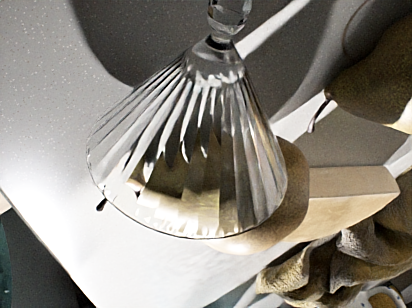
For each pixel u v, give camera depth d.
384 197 0.520
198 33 0.328
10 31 0.280
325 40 0.373
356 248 0.587
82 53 0.308
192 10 0.313
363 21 0.371
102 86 0.333
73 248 0.456
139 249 0.495
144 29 0.311
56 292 1.486
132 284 0.542
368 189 0.507
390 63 0.356
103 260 0.488
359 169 0.518
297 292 0.638
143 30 0.312
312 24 0.356
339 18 0.361
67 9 0.283
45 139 0.349
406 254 0.599
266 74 0.378
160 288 0.571
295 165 0.378
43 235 0.427
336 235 0.618
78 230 0.439
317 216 0.500
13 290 1.423
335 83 0.397
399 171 0.566
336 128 0.461
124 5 0.294
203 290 0.614
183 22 0.318
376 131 0.488
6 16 0.272
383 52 0.364
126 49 0.318
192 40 0.331
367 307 0.747
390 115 0.371
